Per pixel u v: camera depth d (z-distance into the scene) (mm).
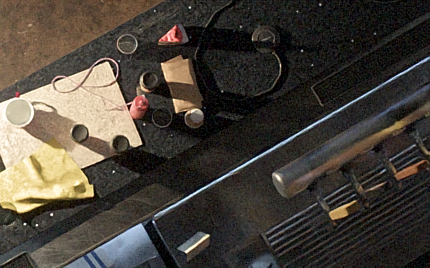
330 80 3845
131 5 4998
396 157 3955
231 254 3920
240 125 3819
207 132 3801
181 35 3804
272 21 3877
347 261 3885
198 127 3804
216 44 3861
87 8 4996
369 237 3929
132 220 3757
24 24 4982
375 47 3872
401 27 3886
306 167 3526
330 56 3852
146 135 3799
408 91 4000
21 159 3780
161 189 3777
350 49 3856
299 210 3919
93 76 3836
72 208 3751
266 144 3806
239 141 3808
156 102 3821
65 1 5003
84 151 3785
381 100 3994
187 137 3797
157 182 3782
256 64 3847
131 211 3763
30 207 3742
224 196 3928
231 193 3930
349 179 3561
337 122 3978
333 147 3542
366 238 3900
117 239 3959
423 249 3888
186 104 3793
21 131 3799
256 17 3880
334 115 3898
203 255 3887
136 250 3951
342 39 3864
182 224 3909
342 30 3870
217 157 3798
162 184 3780
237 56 3852
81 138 3685
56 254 3735
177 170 3789
